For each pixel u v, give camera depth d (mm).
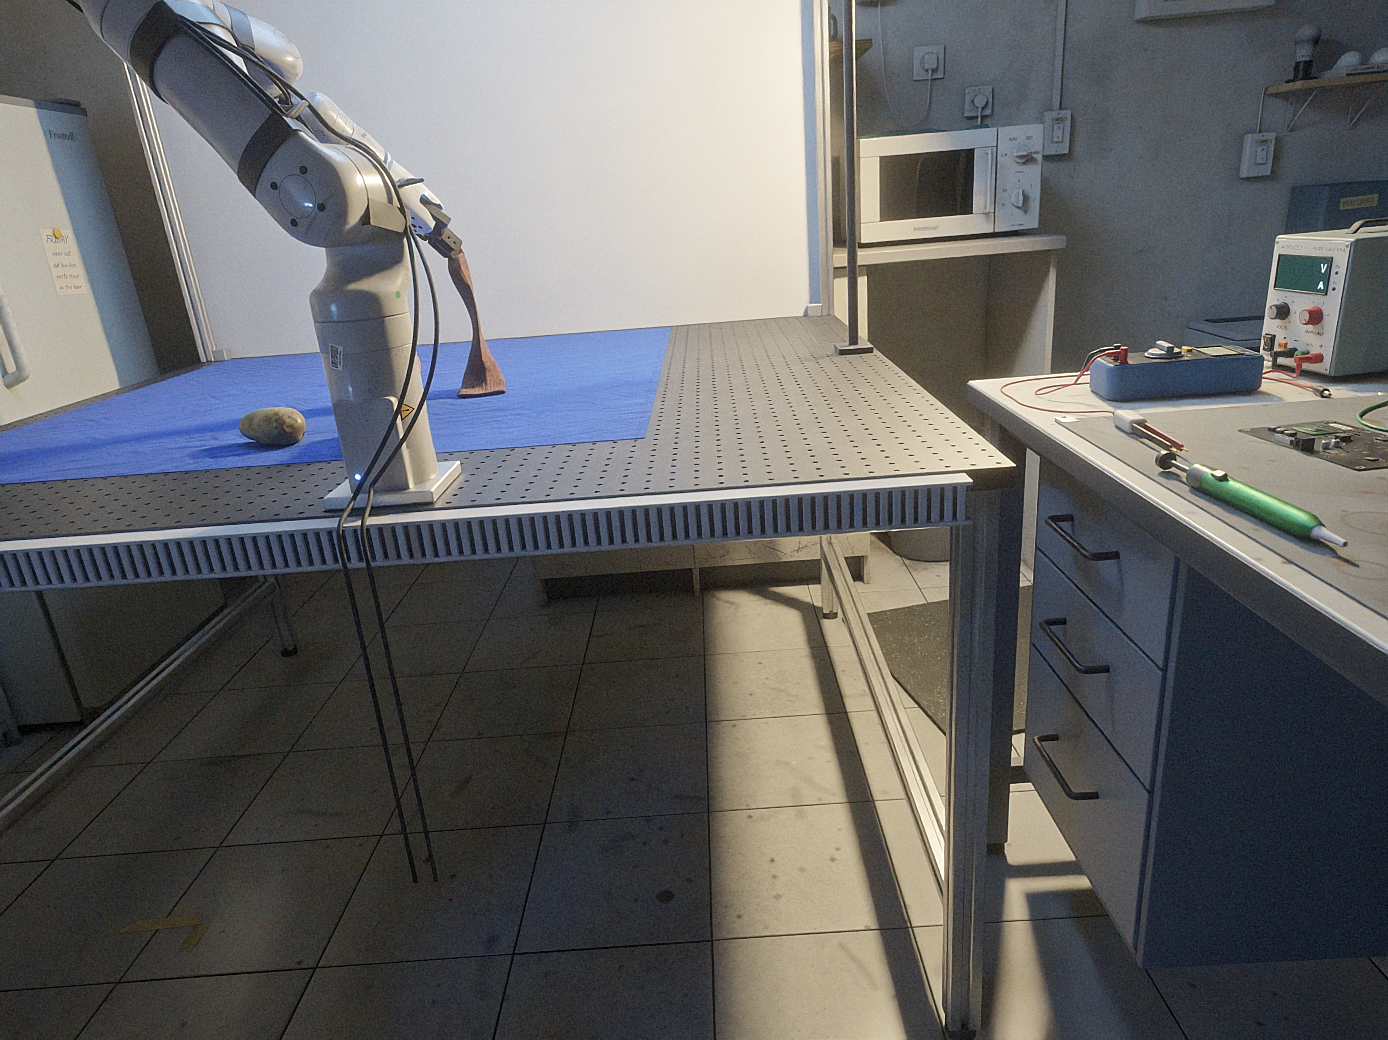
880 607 2371
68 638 1988
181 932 1450
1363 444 835
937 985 1242
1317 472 776
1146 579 945
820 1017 1208
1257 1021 1158
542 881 1493
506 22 1905
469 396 1447
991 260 2671
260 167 809
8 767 1958
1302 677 913
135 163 2586
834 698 1961
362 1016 1267
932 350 2783
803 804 1629
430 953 1365
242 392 1658
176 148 1990
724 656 2180
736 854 1518
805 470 924
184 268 2048
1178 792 960
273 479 1051
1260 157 2566
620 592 2576
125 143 2568
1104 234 2672
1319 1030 1141
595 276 2080
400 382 898
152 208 2627
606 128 1974
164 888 1551
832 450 988
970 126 2569
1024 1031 1167
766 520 873
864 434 1042
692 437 1090
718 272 2077
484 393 1437
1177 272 2711
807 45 1919
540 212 2033
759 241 2054
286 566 895
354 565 889
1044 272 2271
